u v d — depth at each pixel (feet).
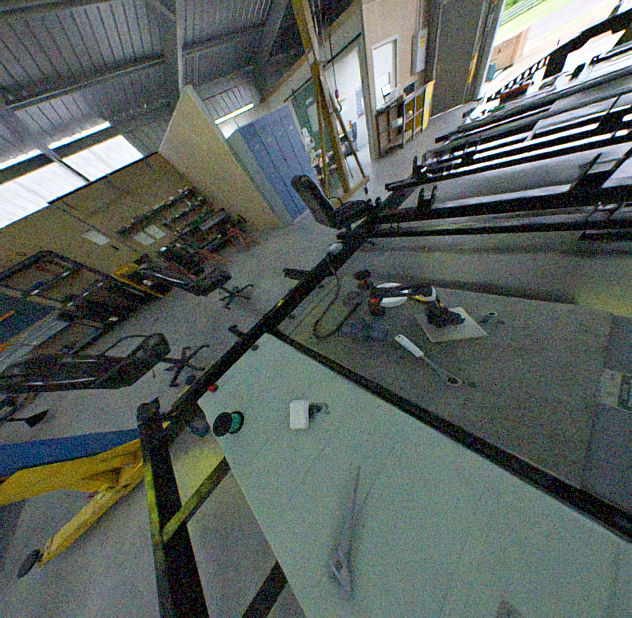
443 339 1.957
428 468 1.423
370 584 1.186
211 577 2.658
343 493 1.520
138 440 4.150
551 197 2.747
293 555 1.402
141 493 3.961
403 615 1.074
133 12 7.529
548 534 1.062
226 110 14.041
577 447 1.205
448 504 1.272
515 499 1.181
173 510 2.304
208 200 14.580
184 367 6.438
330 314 2.960
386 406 1.813
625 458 1.122
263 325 3.530
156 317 11.130
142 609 2.731
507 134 5.720
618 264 3.182
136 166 11.523
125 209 11.955
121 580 3.074
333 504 1.500
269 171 9.541
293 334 2.995
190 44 9.935
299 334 2.939
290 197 11.072
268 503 1.674
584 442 1.207
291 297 3.772
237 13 10.185
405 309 2.452
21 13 5.822
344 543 1.294
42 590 3.474
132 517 3.697
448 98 15.306
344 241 4.342
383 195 9.383
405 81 13.538
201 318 8.495
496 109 6.058
